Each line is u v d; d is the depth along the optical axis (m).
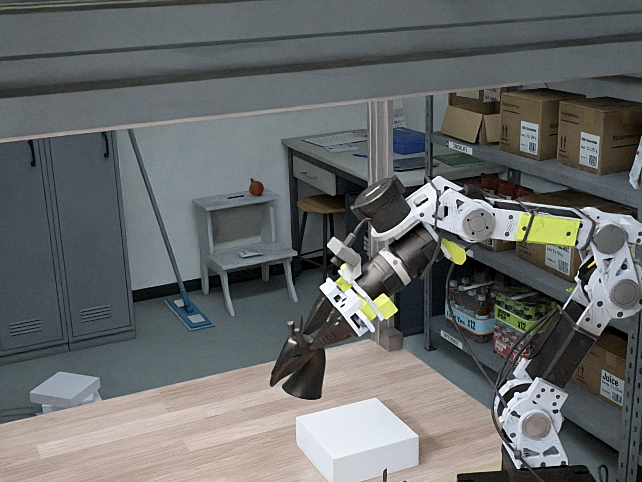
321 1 0.317
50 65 0.292
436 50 0.353
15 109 0.282
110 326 4.072
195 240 4.644
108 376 3.786
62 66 0.294
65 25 0.282
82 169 3.832
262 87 0.316
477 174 3.923
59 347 4.004
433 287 4.068
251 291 4.677
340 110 4.811
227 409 1.717
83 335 4.028
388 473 1.493
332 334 1.192
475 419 1.655
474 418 1.658
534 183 3.844
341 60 0.335
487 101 4.029
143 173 4.110
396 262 1.218
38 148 3.731
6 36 0.275
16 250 3.800
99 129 0.296
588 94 3.464
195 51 0.311
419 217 1.194
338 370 1.861
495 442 1.577
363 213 1.216
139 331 4.225
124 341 4.122
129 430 1.652
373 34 0.340
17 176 3.723
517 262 3.350
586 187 2.865
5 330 3.869
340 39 0.334
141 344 4.085
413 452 1.504
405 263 1.219
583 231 1.229
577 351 1.278
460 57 0.348
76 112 0.290
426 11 0.337
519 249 3.386
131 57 0.302
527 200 3.299
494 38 0.364
